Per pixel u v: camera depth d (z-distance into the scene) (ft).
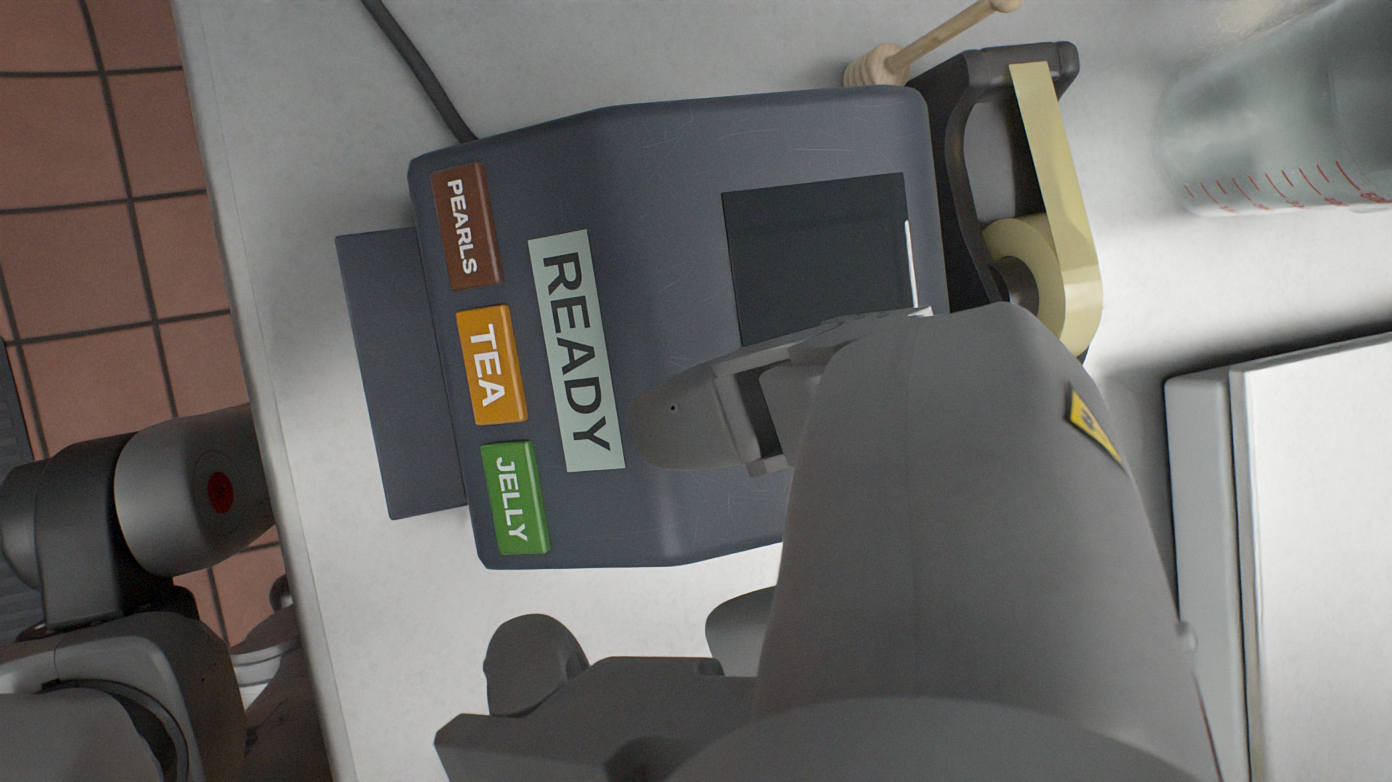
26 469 1.620
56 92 3.436
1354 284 1.586
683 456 0.626
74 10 3.433
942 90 1.166
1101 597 0.233
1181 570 1.461
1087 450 0.278
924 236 0.883
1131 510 0.274
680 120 0.791
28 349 3.481
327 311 1.081
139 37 3.499
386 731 1.145
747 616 0.657
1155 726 0.213
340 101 1.065
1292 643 1.346
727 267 0.816
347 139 1.071
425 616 1.147
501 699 0.407
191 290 3.638
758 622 0.646
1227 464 1.343
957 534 0.256
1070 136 1.376
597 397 0.824
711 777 0.196
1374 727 1.411
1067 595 0.233
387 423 0.976
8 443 3.474
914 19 1.280
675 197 0.795
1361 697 1.399
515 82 1.123
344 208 1.077
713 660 0.390
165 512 1.616
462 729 0.391
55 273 3.486
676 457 0.631
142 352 3.602
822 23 1.238
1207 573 1.408
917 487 0.276
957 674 0.220
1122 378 1.444
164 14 3.518
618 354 0.810
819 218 0.836
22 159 3.423
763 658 0.272
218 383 3.699
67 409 3.538
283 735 1.982
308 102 1.055
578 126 0.785
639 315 0.799
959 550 0.252
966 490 0.266
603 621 1.218
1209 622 1.420
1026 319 0.359
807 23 1.232
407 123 1.090
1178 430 1.416
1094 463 0.275
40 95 3.423
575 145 0.788
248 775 1.819
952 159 1.199
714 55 1.196
